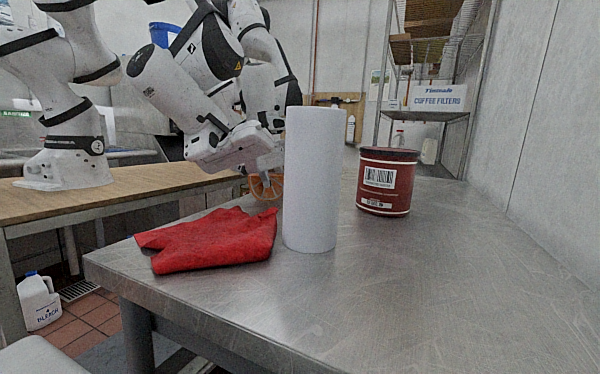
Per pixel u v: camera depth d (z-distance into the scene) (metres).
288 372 0.240
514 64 0.787
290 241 0.416
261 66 0.608
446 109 1.227
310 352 0.229
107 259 0.360
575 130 0.442
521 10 0.795
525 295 0.330
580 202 0.403
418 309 0.293
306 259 0.390
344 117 0.385
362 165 0.626
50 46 0.579
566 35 0.516
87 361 0.869
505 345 0.248
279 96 0.696
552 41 0.570
